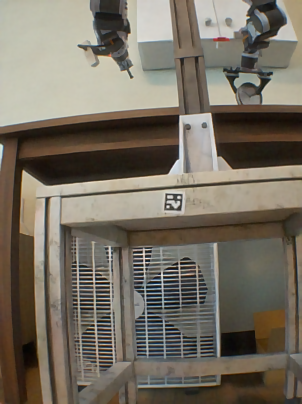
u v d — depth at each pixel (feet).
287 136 2.545
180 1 2.234
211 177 1.323
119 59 3.146
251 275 4.142
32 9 5.546
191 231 2.495
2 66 5.260
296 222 2.005
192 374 2.258
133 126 2.673
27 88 5.075
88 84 4.967
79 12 5.377
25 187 4.680
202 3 4.320
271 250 4.187
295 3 5.071
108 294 2.975
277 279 4.097
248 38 3.010
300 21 4.962
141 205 1.359
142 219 1.356
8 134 2.649
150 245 2.532
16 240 2.606
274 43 4.166
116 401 2.489
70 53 5.153
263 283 4.104
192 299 3.051
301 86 4.665
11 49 5.336
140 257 3.168
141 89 4.859
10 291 2.418
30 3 5.603
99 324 3.063
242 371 2.194
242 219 2.247
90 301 3.070
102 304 3.057
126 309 2.451
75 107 4.893
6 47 5.365
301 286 2.245
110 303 3.060
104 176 4.004
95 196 1.405
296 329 2.202
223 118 2.571
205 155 1.908
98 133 2.687
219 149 3.245
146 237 2.548
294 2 5.078
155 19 4.306
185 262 3.057
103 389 1.696
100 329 3.043
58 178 3.852
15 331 2.388
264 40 2.735
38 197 1.451
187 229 2.504
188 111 2.049
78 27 5.283
